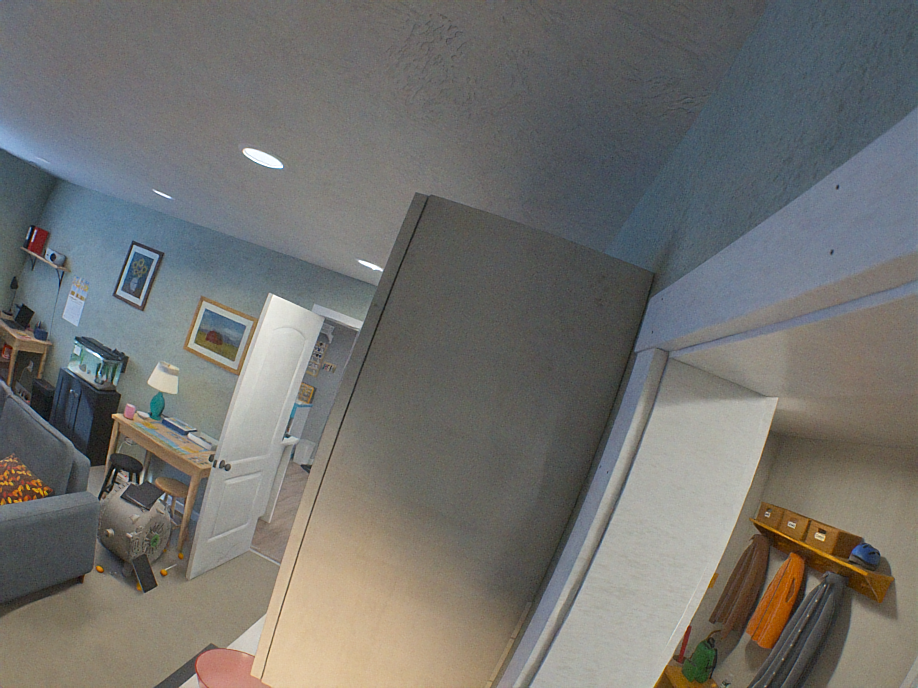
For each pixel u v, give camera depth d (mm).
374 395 639
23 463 2037
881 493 2092
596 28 524
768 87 340
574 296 632
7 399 2159
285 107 1085
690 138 626
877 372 226
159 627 2251
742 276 283
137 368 4082
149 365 4073
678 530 433
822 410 2075
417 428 630
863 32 176
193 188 2490
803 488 2992
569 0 492
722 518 430
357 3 618
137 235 4221
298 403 7079
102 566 2487
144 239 4208
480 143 977
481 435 624
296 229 2710
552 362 626
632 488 441
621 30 509
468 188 1253
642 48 526
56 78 1168
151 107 1308
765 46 358
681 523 433
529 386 625
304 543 626
